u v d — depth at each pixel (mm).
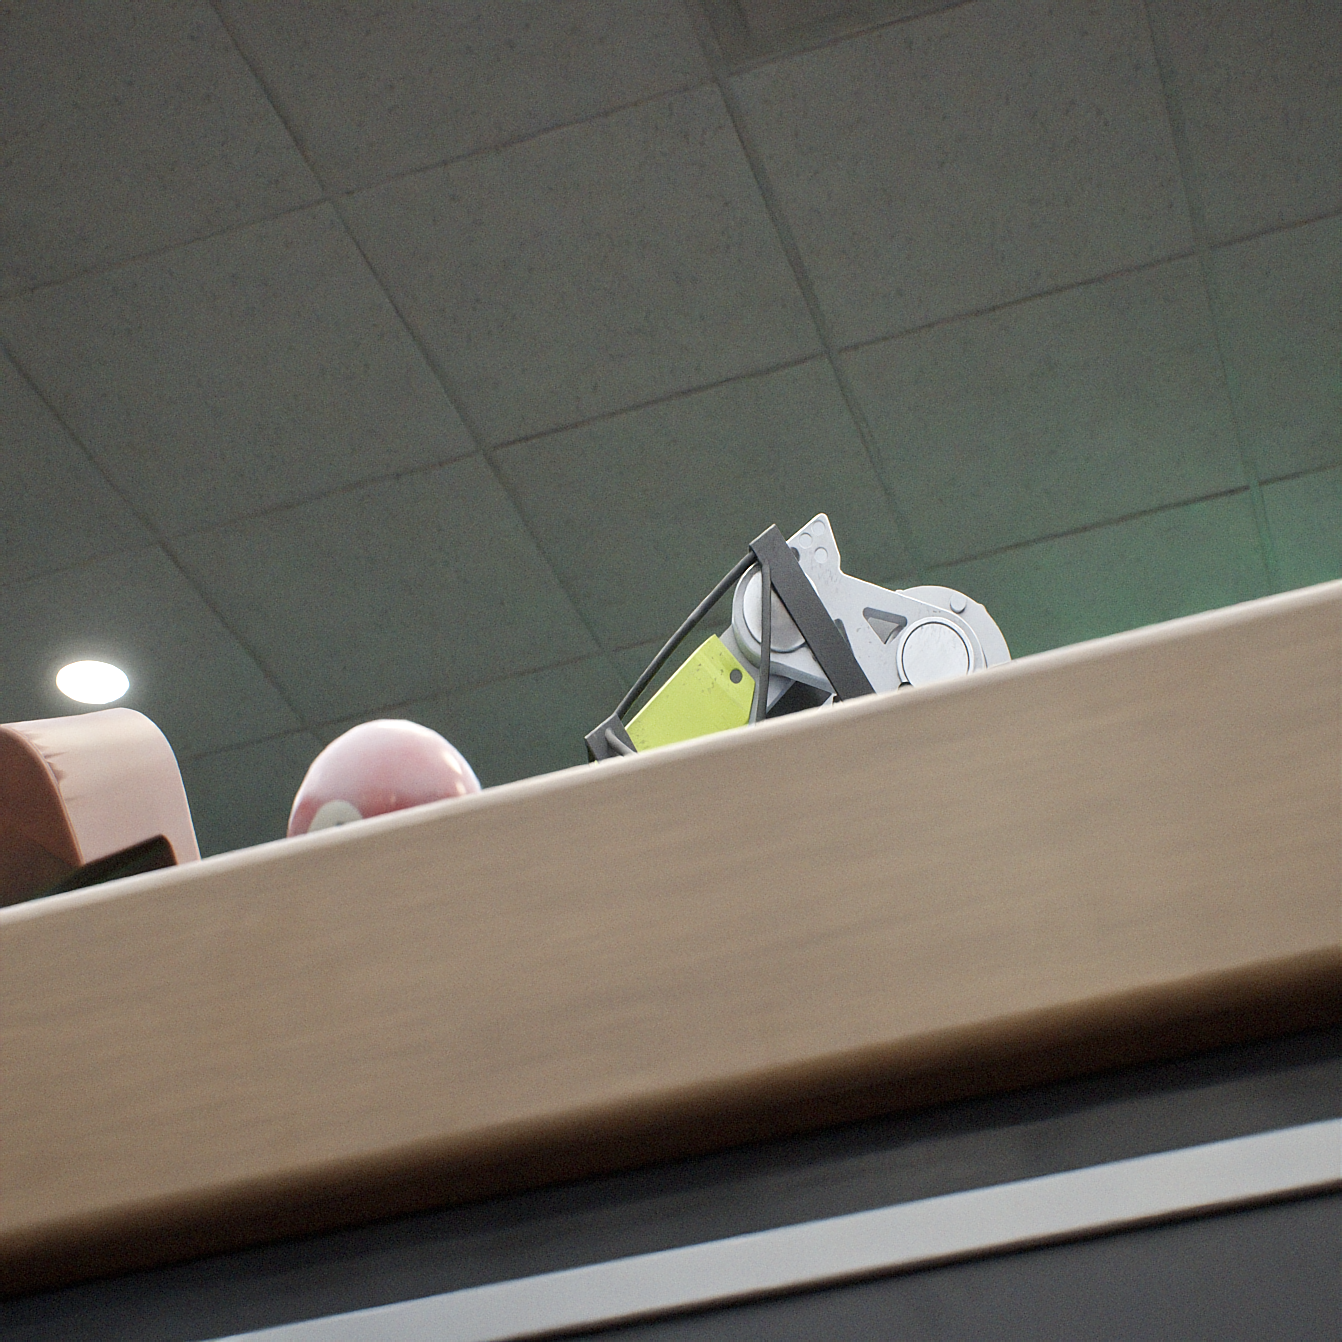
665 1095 611
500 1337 623
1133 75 3905
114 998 666
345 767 728
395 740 733
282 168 3952
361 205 4027
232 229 4057
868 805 619
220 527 4661
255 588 4814
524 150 3953
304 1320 643
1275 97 3959
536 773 5395
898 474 4655
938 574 4911
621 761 645
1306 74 3924
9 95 3800
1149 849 594
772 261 4185
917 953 603
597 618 4958
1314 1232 575
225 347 4274
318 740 5248
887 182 4057
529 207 4052
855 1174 612
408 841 655
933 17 3788
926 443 4588
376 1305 639
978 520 4781
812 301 4282
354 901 654
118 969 669
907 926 606
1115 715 608
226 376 4333
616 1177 630
